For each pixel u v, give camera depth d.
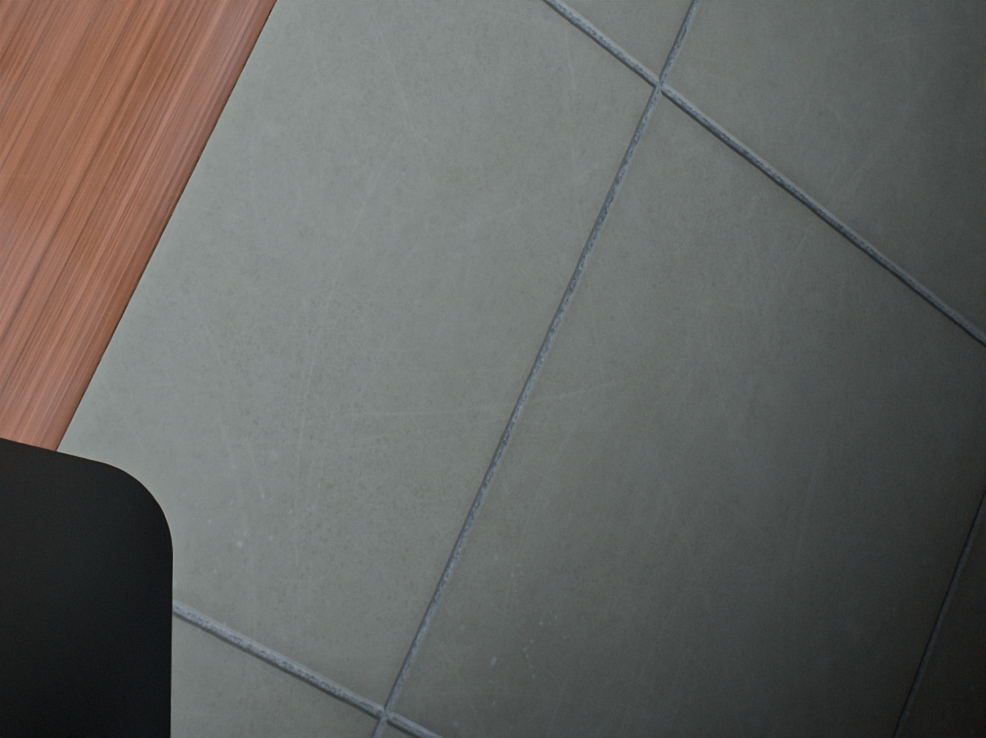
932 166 1.675
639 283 1.514
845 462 1.634
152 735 0.110
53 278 0.431
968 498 1.712
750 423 1.578
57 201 0.430
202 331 1.321
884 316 1.652
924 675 1.691
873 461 1.651
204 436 1.324
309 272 1.362
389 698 1.408
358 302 1.384
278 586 1.358
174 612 1.317
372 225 1.388
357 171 1.380
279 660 1.360
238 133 1.330
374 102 1.385
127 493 0.116
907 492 1.673
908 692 1.681
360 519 1.391
